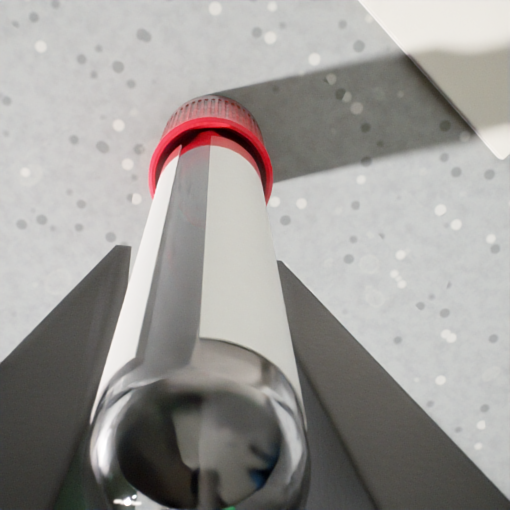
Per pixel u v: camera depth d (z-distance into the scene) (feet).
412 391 0.406
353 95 0.348
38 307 0.380
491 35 0.333
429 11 0.328
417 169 0.361
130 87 0.343
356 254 0.376
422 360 0.399
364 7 0.334
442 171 0.362
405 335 0.393
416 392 0.406
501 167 0.363
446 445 0.165
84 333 0.183
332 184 0.363
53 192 0.359
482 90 0.341
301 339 0.197
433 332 0.393
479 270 0.382
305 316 0.209
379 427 0.167
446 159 0.360
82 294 0.200
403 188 0.365
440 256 0.378
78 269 0.374
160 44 0.336
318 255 0.376
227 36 0.336
